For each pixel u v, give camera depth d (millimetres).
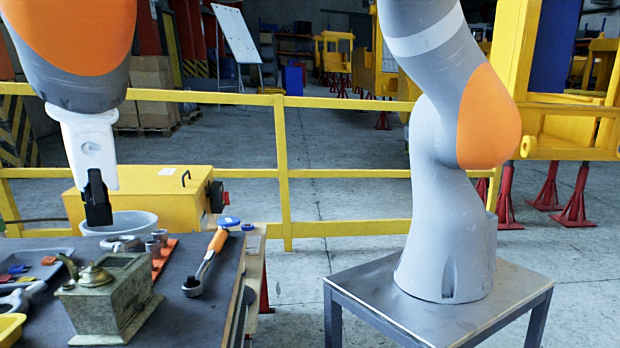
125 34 482
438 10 641
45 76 473
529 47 3124
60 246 1041
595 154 3672
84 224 1288
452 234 889
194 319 802
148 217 1400
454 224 883
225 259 1038
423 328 833
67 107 505
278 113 2747
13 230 2631
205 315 817
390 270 1052
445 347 782
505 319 930
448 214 881
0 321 713
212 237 1153
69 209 1537
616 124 3599
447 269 917
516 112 793
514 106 788
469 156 815
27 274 902
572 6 3543
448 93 729
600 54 10297
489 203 3464
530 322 1117
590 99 4088
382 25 682
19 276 892
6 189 2546
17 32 441
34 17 423
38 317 774
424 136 845
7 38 5385
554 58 3693
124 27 474
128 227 1415
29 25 429
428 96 757
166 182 1727
